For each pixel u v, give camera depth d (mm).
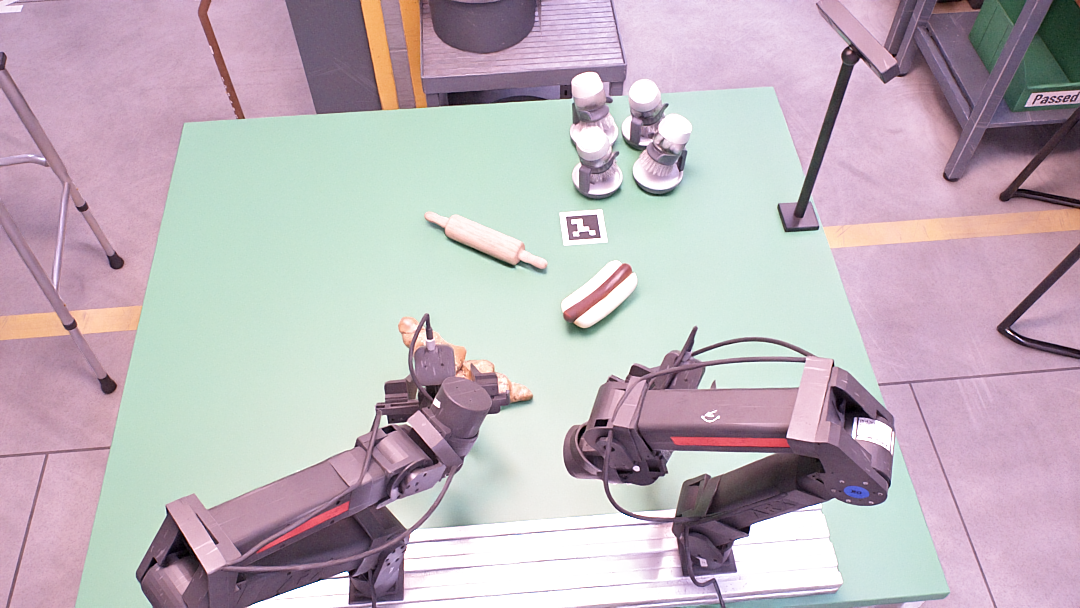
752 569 1167
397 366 1404
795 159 1664
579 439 1039
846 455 819
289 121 1737
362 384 1385
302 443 1326
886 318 2384
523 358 1410
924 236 2550
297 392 1377
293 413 1356
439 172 1652
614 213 1589
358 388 1381
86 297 2448
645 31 3110
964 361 2302
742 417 877
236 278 1510
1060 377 2271
